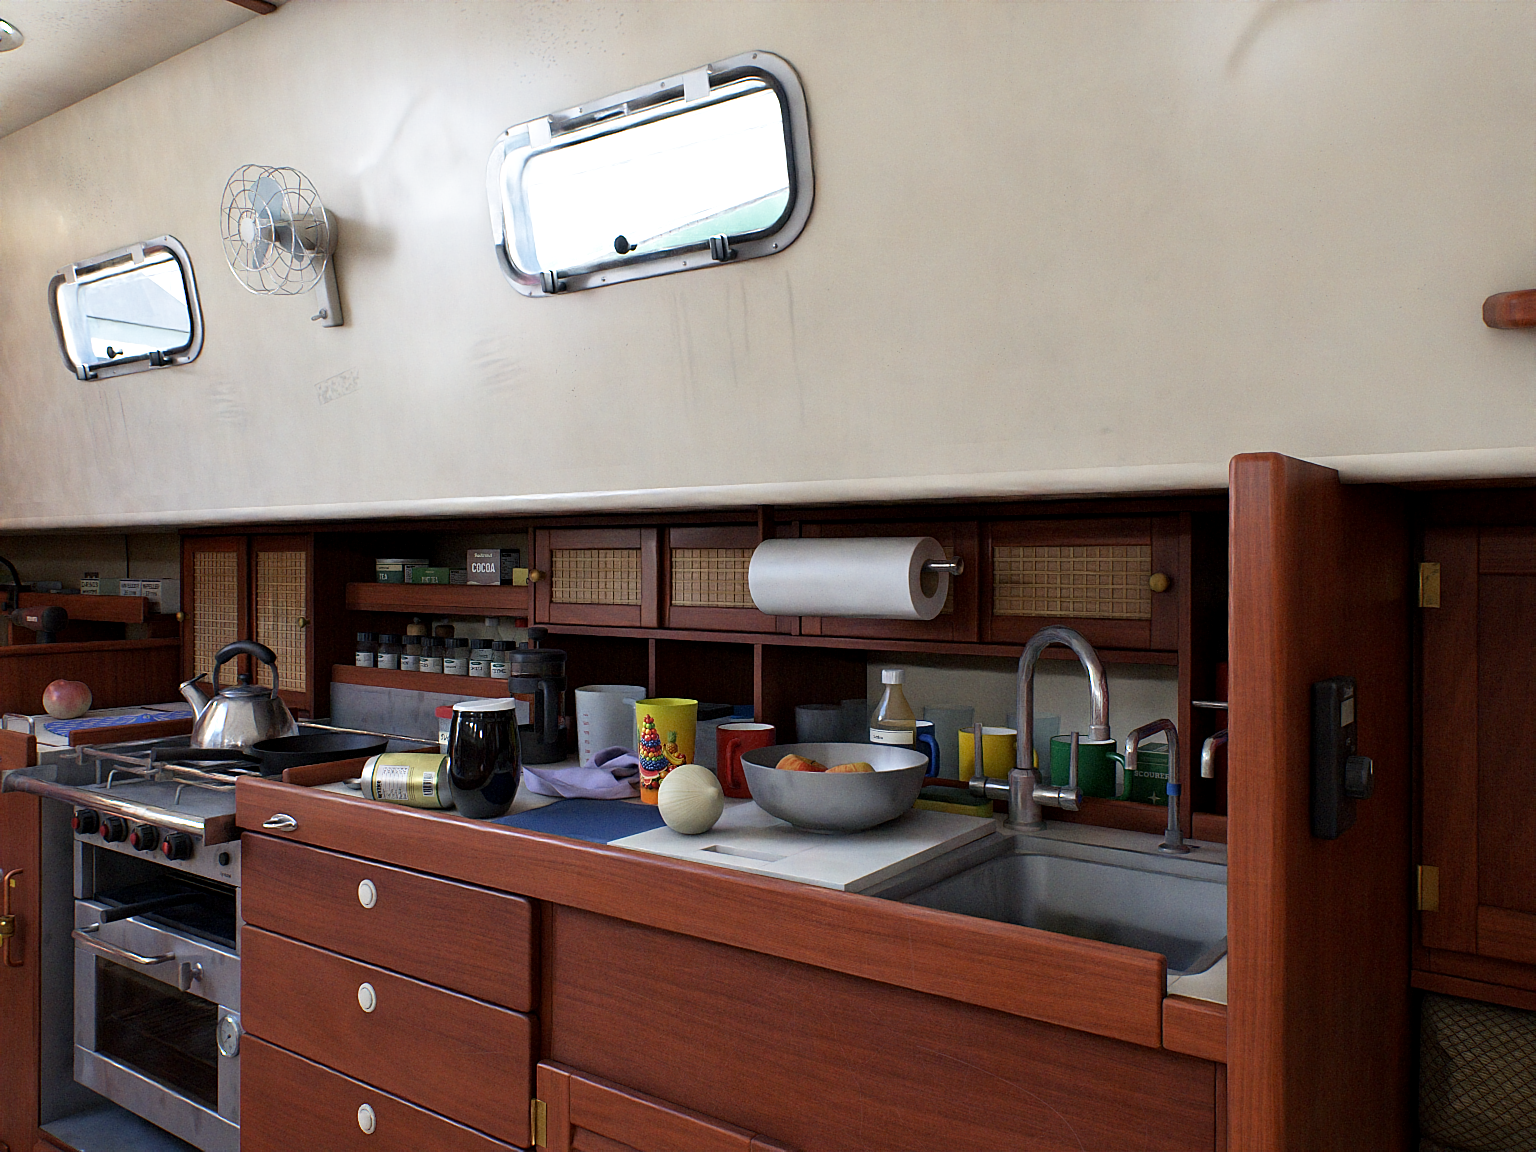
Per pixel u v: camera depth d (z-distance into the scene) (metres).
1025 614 1.475
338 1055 1.436
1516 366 0.887
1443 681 1.211
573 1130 1.208
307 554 2.370
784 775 1.258
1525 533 1.170
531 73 1.388
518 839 1.246
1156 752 1.471
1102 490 1.093
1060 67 1.036
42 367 2.228
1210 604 1.394
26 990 1.974
